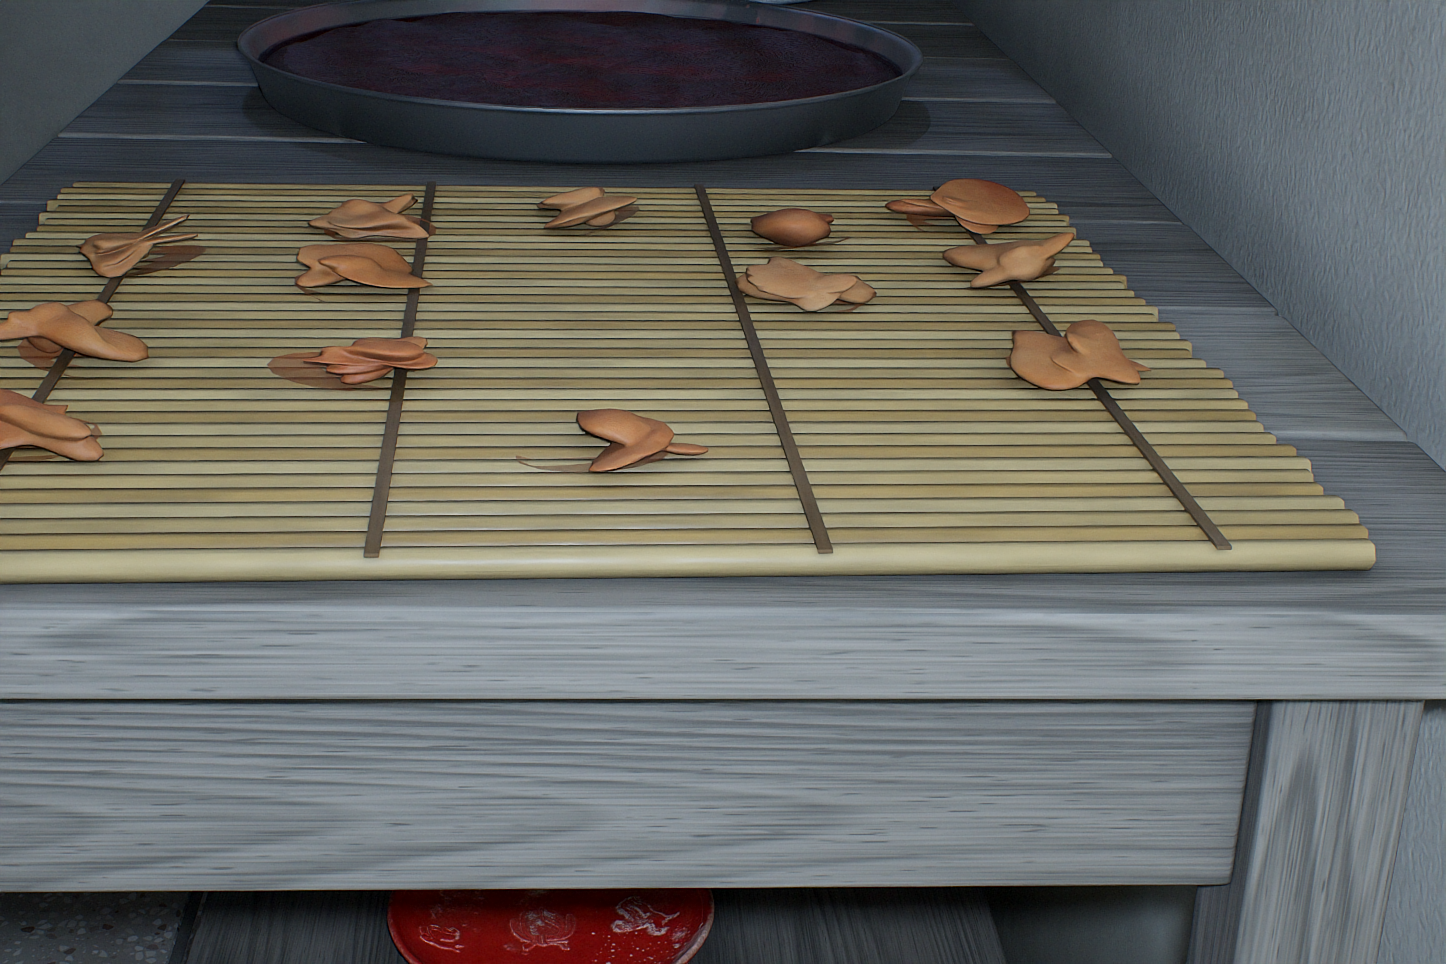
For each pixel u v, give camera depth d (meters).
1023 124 1.111
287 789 0.583
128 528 0.542
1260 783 0.592
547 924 1.129
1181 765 0.599
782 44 1.209
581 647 0.528
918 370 0.684
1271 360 0.736
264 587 0.530
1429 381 0.713
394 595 0.528
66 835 0.584
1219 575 0.558
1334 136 0.806
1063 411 0.651
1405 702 0.582
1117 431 0.640
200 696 0.526
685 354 0.695
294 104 1.034
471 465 0.591
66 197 0.863
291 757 0.579
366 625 0.521
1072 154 1.048
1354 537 0.567
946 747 0.592
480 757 0.583
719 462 0.599
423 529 0.550
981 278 0.771
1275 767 0.587
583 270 0.788
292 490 0.568
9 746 0.573
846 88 1.083
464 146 0.982
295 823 0.588
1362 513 0.603
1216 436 0.634
